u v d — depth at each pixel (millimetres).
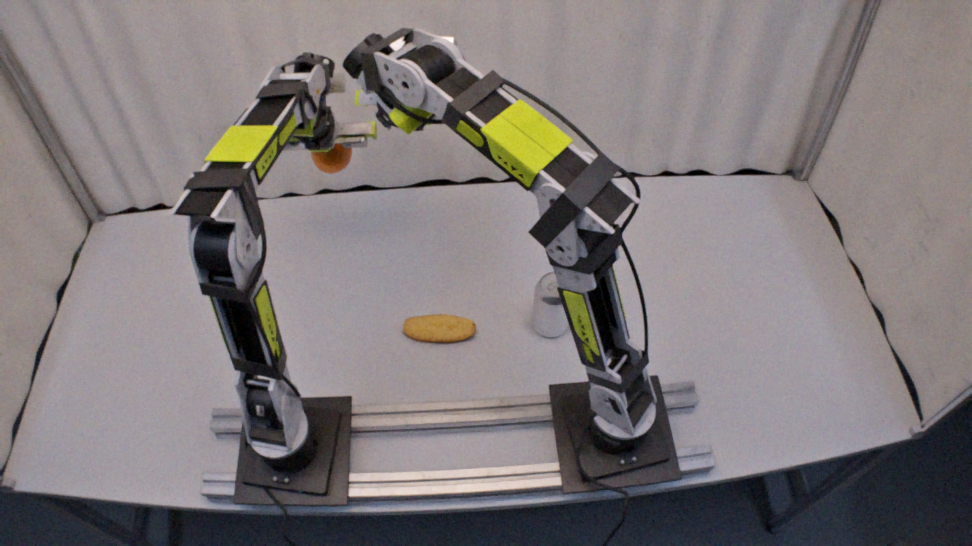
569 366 1036
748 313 1099
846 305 1104
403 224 1252
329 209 1284
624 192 611
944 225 873
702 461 876
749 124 1241
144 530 1295
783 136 1268
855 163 1150
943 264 870
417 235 1232
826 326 1074
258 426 806
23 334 1004
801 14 1020
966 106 778
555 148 613
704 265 1175
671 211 1270
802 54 1092
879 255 1082
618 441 828
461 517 1543
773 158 1324
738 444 932
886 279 1052
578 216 599
